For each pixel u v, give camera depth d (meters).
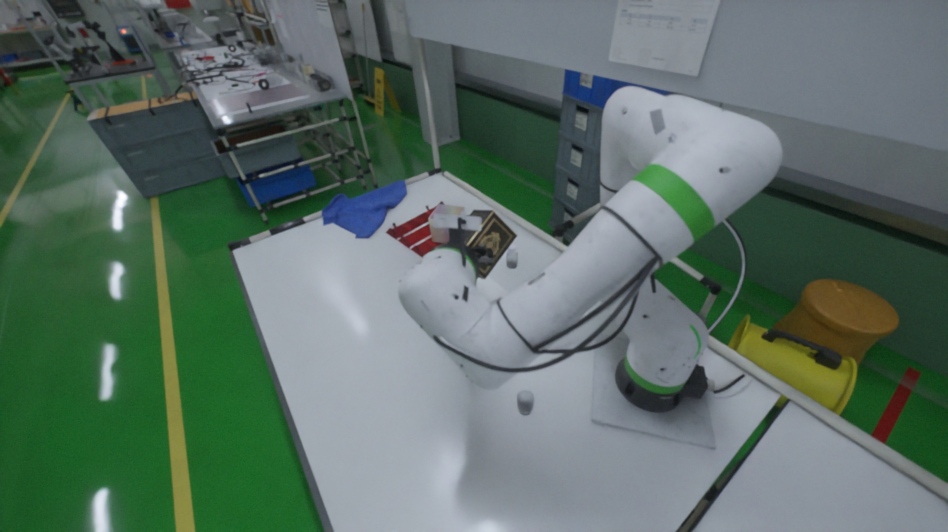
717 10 0.644
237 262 1.383
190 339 2.361
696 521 0.692
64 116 6.400
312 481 0.784
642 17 0.748
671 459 0.779
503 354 0.529
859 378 1.907
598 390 0.895
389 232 1.448
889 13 0.495
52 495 1.690
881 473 0.737
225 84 3.693
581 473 0.768
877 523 0.677
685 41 0.702
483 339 0.532
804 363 1.567
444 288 0.526
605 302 0.488
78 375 2.195
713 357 0.961
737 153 0.449
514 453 0.806
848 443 0.783
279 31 4.153
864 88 0.543
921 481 0.710
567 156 2.416
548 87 3.338
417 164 4.150
